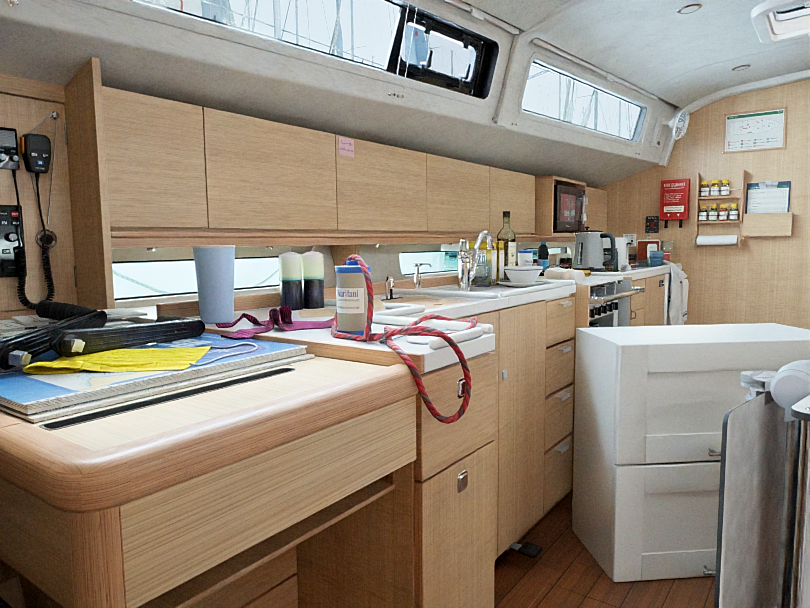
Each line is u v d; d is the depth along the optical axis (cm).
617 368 178.9
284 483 68.8
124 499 52.6
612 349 182.4
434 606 96.8
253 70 147.0
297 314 142.1
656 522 184.5
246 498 64.4
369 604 100.8
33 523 57.2
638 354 177.7
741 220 362.9
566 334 223.2
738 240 360.8
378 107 187.3
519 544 197.0
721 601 81.2
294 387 80.2
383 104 186.0
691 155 382.0
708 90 357.7
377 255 243.1
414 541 94.3
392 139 218.5
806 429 69.0
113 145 130.1
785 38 267.6
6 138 122.8
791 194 352.1
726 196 366.5
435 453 94.6
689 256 388.0
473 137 240.2
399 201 216.5
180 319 115.0
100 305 131.1
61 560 54.1
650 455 181.4
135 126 133.9
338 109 181.1
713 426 183.0
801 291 353.4
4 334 100.1
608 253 302.1
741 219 362.9
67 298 135.3
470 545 105.9
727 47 282.6
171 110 141.0
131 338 101.0
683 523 185.4
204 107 148.2
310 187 179.5
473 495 105.9
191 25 131.4
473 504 106.0
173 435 58.4
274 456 67.4
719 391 182.1
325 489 74.6
